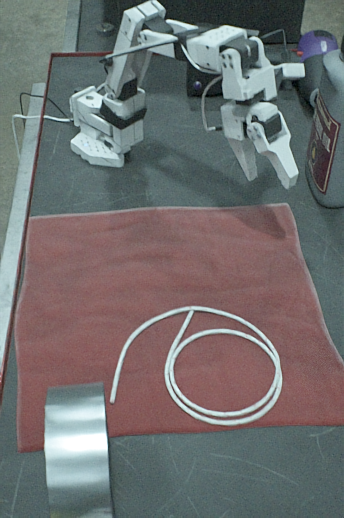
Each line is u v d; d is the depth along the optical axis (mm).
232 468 661
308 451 675
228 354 761
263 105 784
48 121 1104
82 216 929
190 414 699
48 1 3774
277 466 663
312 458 670
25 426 689
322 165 920
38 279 841
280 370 741
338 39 3494
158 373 741
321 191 940
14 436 682
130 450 673
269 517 625
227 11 1324
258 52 765
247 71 777
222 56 755
